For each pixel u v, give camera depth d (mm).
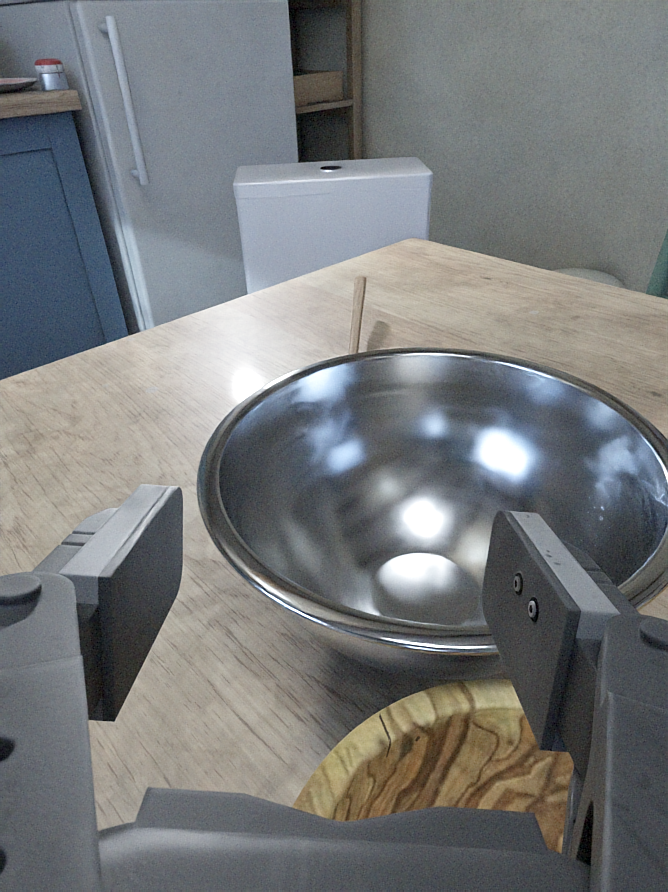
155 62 1483
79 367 599
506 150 1955
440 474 392
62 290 1636
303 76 2092
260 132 1752
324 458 379
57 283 1620
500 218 2071
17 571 376
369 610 338
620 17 1584
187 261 1756
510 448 375
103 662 81
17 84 1403
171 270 1733
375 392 384
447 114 2054
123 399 544
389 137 2265
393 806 213
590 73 1688
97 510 420
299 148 2607
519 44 1792
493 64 1871
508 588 103
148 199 1605
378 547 375
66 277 1630
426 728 212
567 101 1761
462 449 389
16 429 510
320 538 361
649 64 1580
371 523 382
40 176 1492
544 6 1702
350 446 387
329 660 316
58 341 1684
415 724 209
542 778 221
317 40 2321
